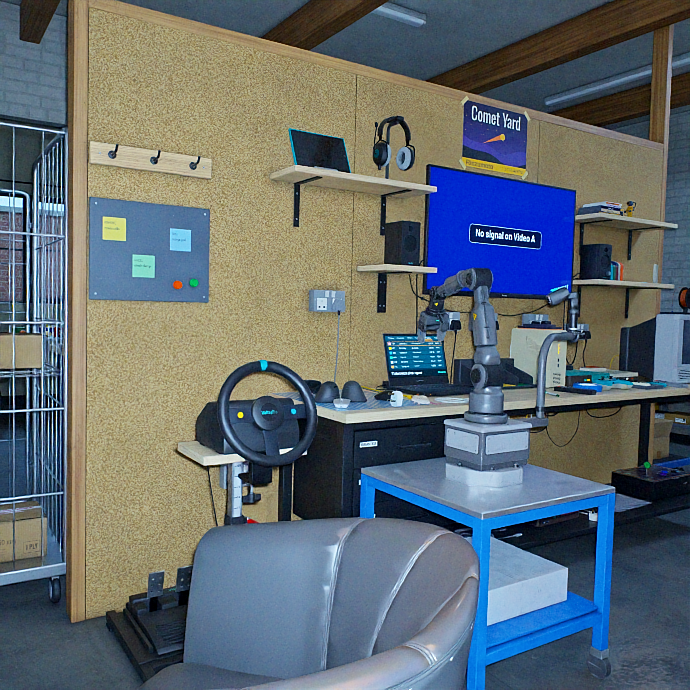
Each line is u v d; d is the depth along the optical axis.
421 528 1.153
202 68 2.409
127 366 2.327
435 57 5.053
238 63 2.481
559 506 1.854
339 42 4.815
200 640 1.266
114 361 2.302
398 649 0.732
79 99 2.194
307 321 2.702
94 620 2.300
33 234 2.269
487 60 4.956
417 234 2.730
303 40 4.244
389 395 2.416
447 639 0.750
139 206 2.306
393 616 1.055
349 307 2.806
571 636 2.272
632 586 2.706
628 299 3.809
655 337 3.349
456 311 3.118
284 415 1.733
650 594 2.632
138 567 2.388
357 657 1.102
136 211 2.301
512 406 2.506
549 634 1.862
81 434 2.258
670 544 3.218
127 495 2.353
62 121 4.519
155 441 2.395
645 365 3.422
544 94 5.840
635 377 3.355
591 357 3.673
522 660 2.107
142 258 2.321
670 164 6.347
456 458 2.025
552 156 3.415
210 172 2.429
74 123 2.190
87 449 2.271
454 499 1.813
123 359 2.318
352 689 0.670
